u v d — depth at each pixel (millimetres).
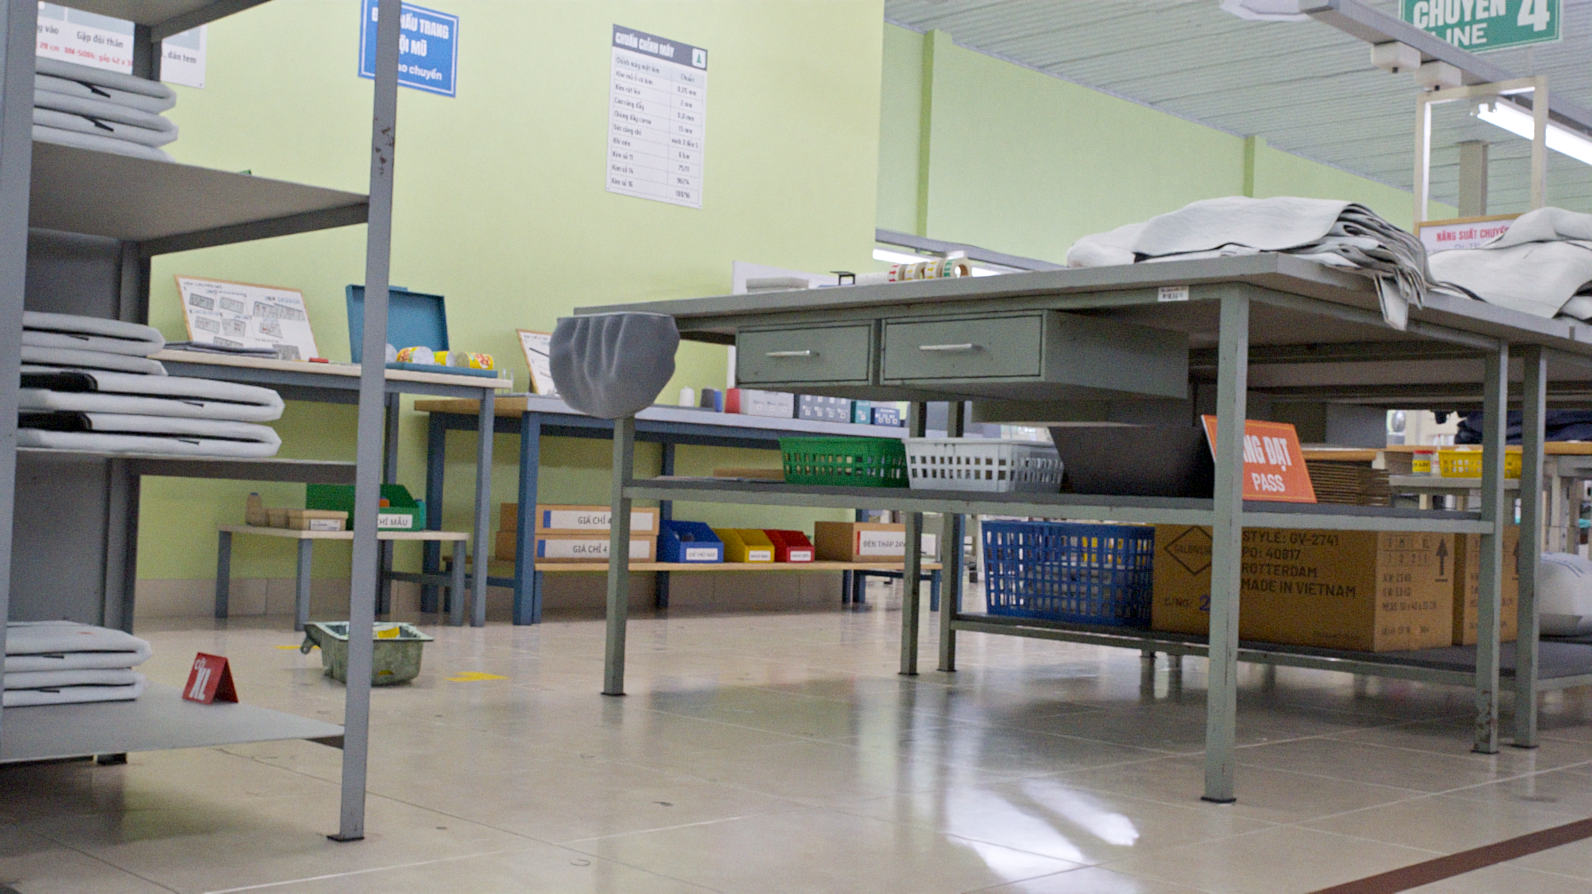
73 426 2332
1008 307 3164
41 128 2366
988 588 4801
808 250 7568
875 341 3403
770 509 7420
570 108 6651
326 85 5921
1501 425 3536
